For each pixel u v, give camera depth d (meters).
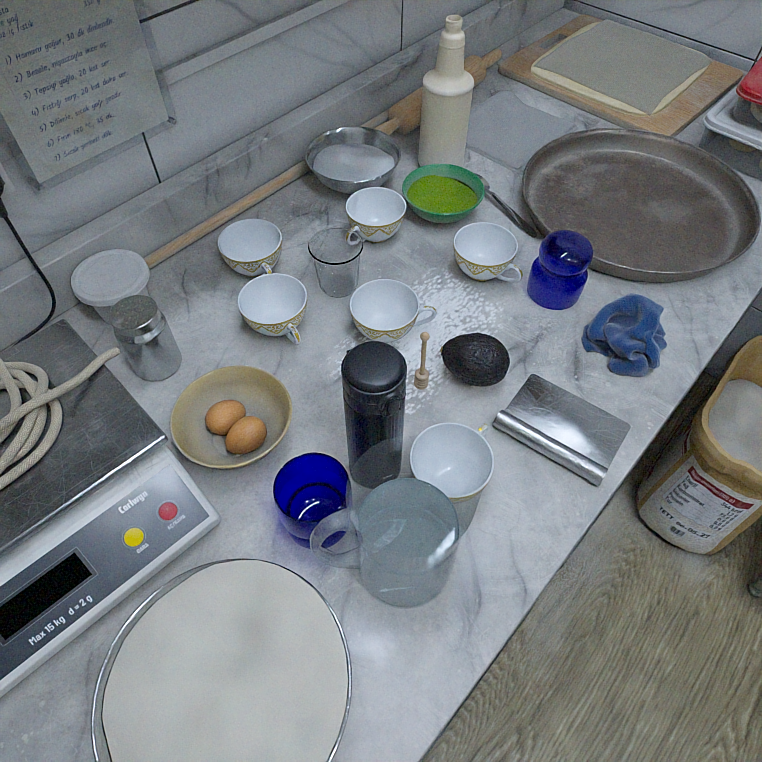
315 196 1.084
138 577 0.646
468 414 0.808
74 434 0.667
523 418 0.803
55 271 0.864
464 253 0.969
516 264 0.980
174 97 0.902
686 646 1.473
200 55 0.883
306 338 0.886
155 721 0.526
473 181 1.045
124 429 0.671
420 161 1.113
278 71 1.022
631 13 1.465
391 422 0.618
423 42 1.243
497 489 0.742
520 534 0.708
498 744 1.350
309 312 0.917
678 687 1.419
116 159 0.886
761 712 1.389
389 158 1.089
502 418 0.776
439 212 0.996
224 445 0.776
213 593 0.590
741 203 1.046
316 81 1.100
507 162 1.137
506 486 0.745
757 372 1.535
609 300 0.933
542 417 0.804
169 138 0.934
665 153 1.145
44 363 0.725
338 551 0.695
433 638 0.639
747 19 1.315
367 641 0.638
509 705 1.396
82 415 0.681
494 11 1.331
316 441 0.782
